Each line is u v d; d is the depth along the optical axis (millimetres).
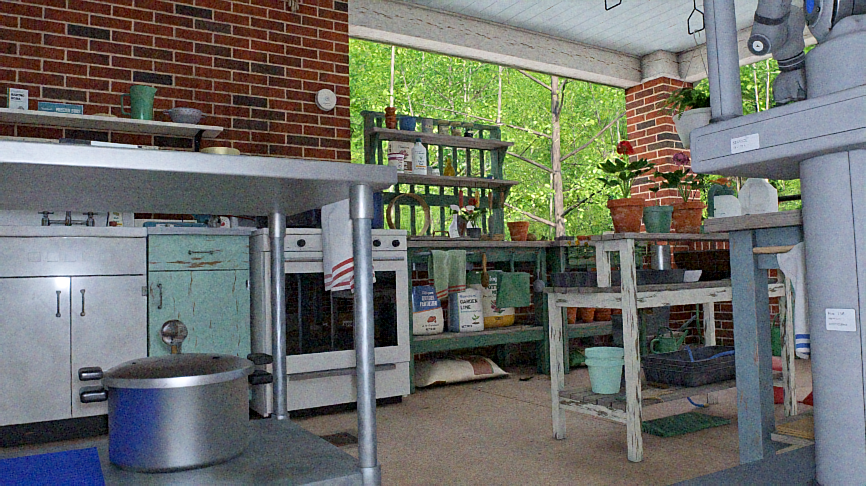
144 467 1302
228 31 3606
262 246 2878
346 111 3965
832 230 902
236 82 3615
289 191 1388
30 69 3070
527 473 2030
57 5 3150
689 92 2738
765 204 2619
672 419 2623
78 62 3190
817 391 935
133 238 2729
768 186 2640
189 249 2847
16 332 2475
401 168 3877
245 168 1162
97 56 3236
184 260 2832
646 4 4388
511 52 4720
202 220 3245
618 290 2228
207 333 2863
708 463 2056
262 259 2896
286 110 3762
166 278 2787
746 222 1653
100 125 3150
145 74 3355
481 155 4475
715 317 5077
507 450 2305
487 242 3781
